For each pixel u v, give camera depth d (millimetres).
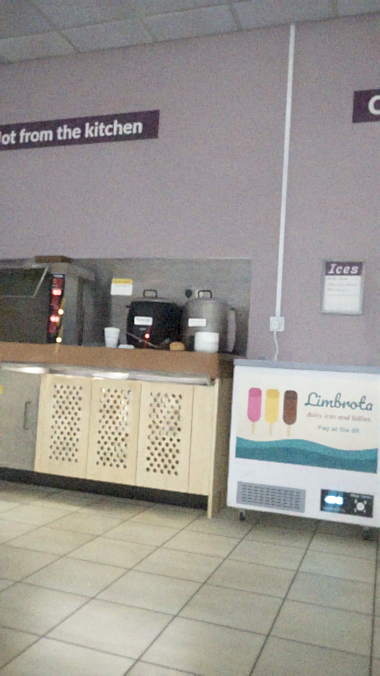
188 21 3660
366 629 1813
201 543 2582
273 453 2883
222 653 1611
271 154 3626
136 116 3947
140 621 1779
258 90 3678
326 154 3513
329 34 3549
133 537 2611
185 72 3852
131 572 2182
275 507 2862
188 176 3802
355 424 2762
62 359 3291
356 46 3491
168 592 2015
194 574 2200
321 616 1890
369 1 3357
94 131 4048
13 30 3878
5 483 3524
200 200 3765
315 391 2833
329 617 1886
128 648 1609
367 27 3475
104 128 4023
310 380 2844
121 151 3976
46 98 4203
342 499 2758
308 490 2817
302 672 1535
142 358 3128
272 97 3645
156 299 3442
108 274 3951
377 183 3405
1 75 4348
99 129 4036
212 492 3013
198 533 2730
